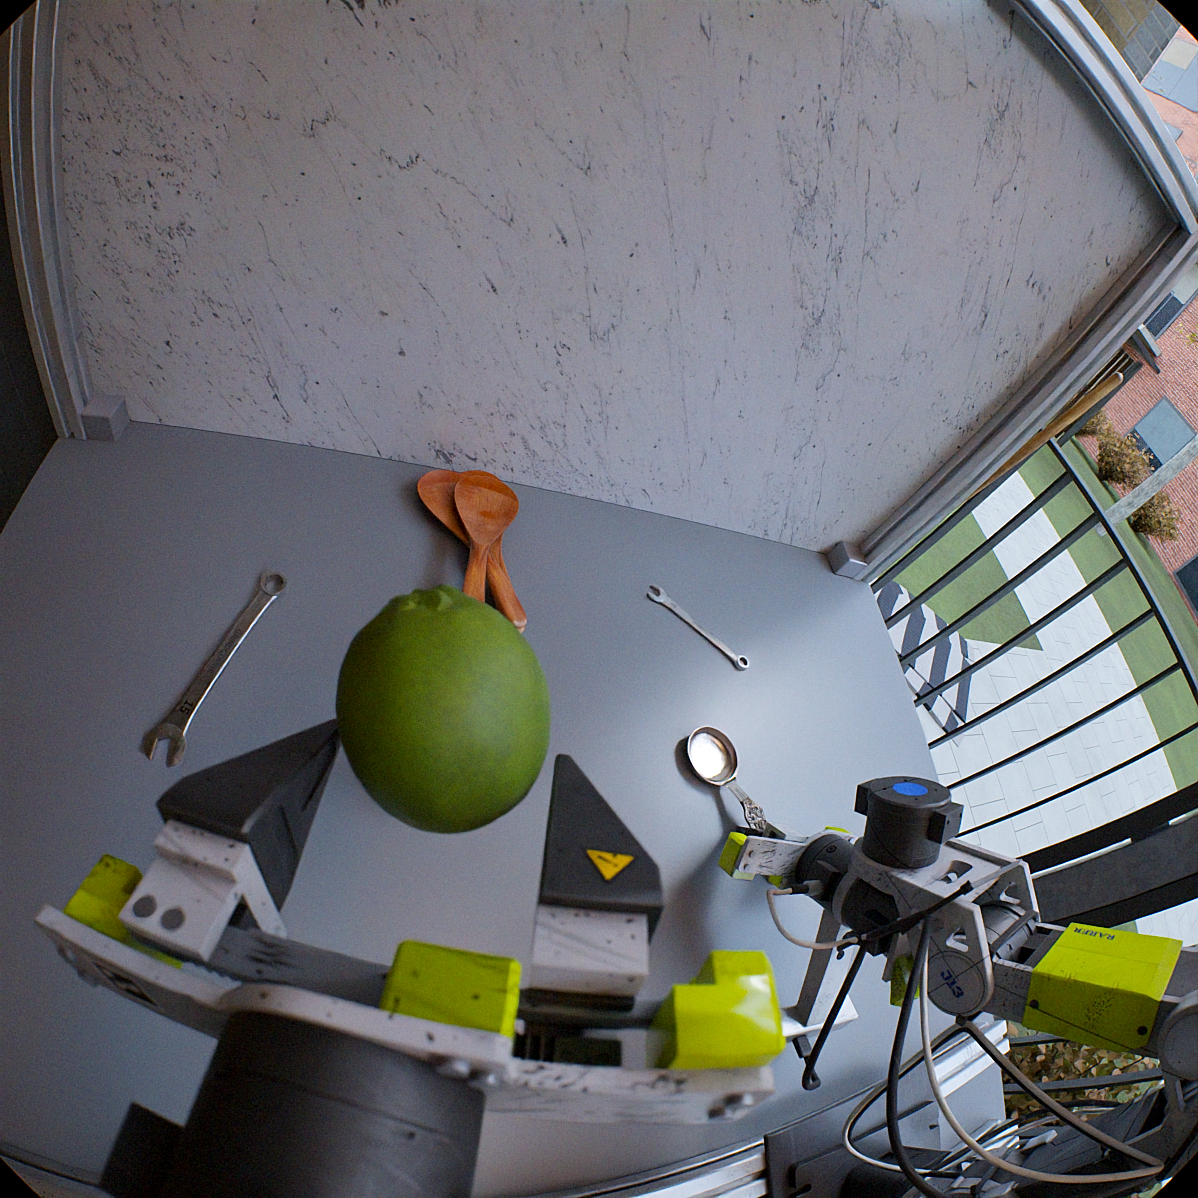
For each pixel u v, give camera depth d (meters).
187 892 0.092
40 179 0.225
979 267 0.422
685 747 0.526
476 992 0.082
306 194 0.338
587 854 0.117
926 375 0.537
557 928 0.101
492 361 0.498
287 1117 0.054
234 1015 0.072
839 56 0.275
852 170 0.355
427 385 0.511
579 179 0.363
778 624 0.675
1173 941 0.170
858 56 0.273
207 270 0.368
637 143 0.341
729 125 0.329
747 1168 0.280
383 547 0.519
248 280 0.386
